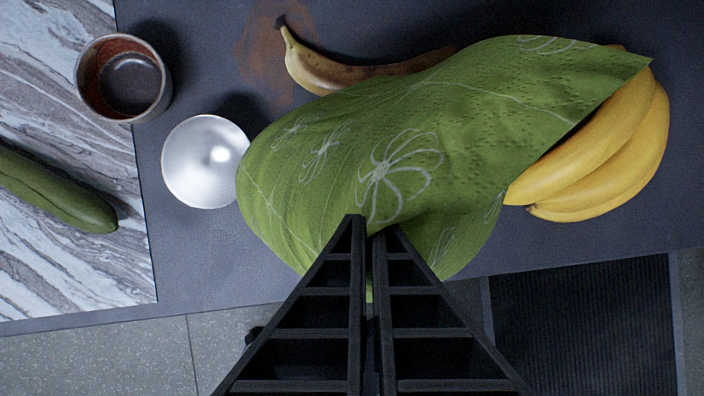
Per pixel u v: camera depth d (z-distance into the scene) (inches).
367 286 5.89
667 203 21.71
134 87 20.22
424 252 6.53
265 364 4.01
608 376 56.57
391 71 19.86
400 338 3.98
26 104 20.55
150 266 21.13
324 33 20.81
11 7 20.28
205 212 21.14
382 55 20.94
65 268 21.03
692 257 56.02
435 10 20.88
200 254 21.25
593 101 5.41
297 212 8.52
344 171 6.94
